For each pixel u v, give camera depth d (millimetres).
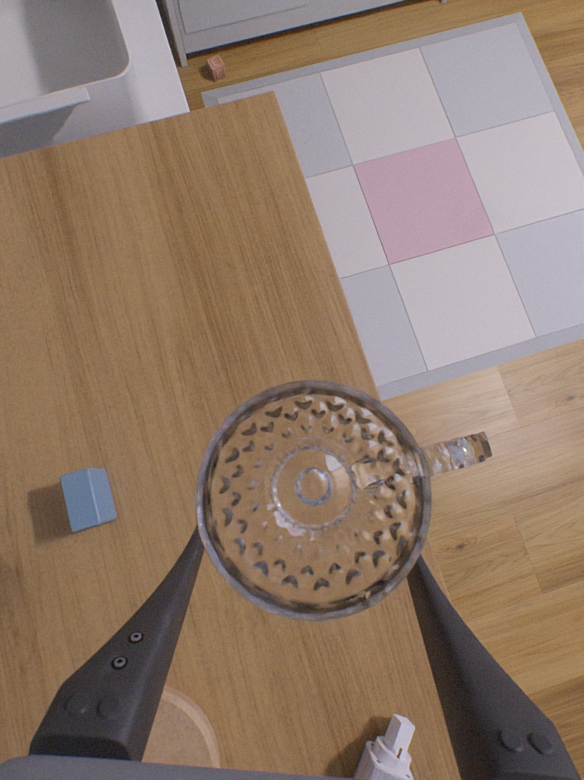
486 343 1243
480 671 117
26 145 561
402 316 1249
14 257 458
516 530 1173
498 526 1173
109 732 95
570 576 1158
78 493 384
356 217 1293
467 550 1161
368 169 1317
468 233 1293
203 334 450
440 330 1245
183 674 400
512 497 1186
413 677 405
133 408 436
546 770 96
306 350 450
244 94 1346
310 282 462
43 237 462
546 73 1392
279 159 483
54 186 471
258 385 443
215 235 467
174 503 423
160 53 660
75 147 479
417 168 1322
